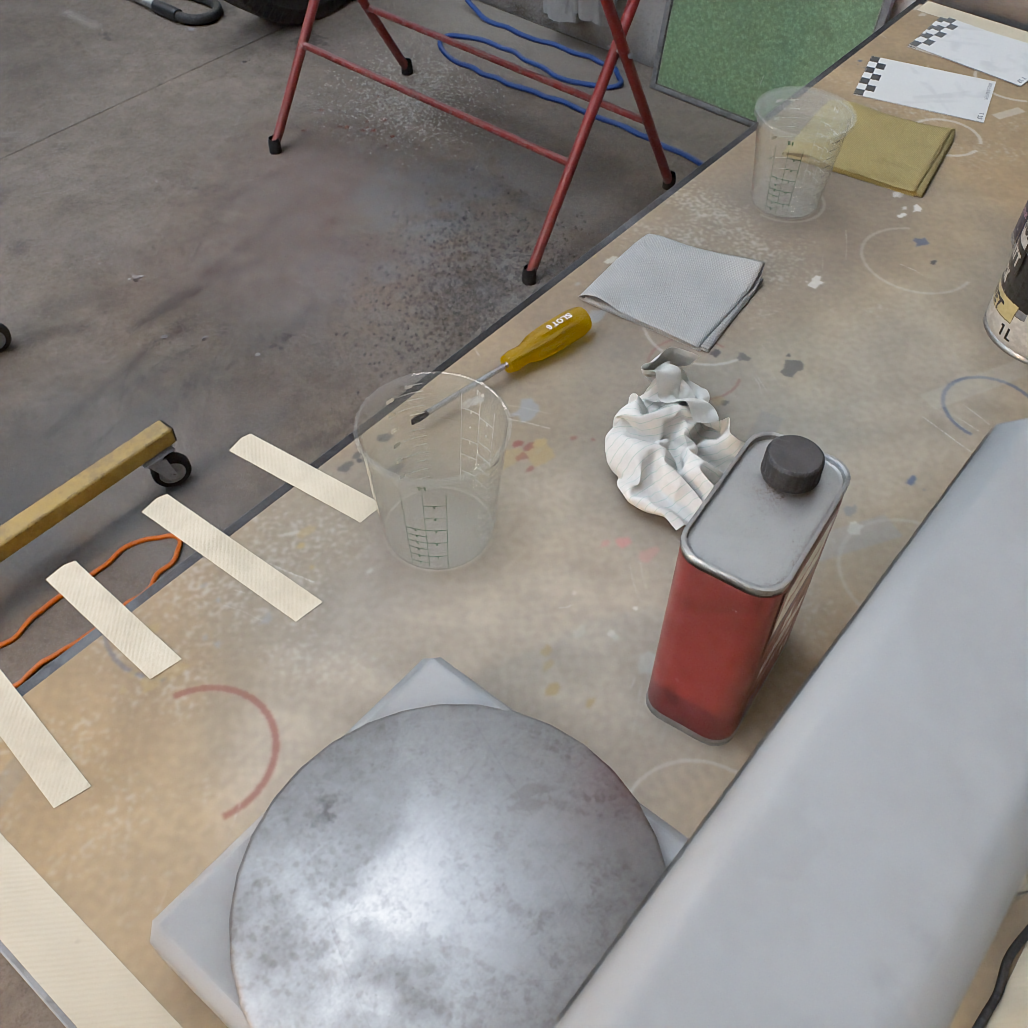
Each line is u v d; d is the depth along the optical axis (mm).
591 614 742
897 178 1106
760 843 194
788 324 954
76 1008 567
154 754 666
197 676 704
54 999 570
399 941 531
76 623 1806
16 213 2597
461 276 2456
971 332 950
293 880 551
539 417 870
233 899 545
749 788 205
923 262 1018
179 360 2251
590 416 872
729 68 2867
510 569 767
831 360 922
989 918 191
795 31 2705
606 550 779
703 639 603
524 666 713
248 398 2177
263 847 562
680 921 184
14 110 2919
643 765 666
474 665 713
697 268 995
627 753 671
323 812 576
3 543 1746
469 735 608
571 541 785
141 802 645
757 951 181
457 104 2975
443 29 3275
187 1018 565
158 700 692
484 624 735
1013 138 1171
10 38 3196
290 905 542
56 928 595
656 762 667
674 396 839
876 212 1073
